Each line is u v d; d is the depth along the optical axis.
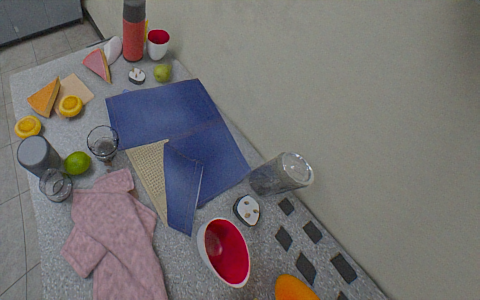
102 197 0.462
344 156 0.378
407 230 0.347
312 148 0.430
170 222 0.436
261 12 0.455
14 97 0.690
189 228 0.437
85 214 0.436
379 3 0.277
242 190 0.499
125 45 0.763
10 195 1.039
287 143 0.485
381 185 0.348
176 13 0.763
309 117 0.417
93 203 0.452
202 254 0.369
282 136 0.494
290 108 0.453
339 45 0.332
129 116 0.634
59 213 0.462
